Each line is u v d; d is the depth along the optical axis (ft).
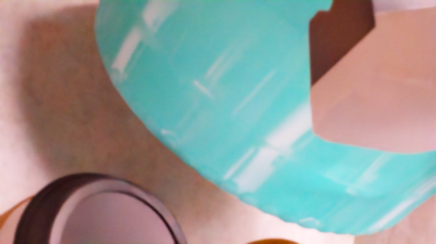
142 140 1.329
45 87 1.204
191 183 1.389
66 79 1.240
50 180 1.166
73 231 0.769
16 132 1.142
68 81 1.242
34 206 0.771
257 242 0.952
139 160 1.312
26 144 1.150
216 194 1.428
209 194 1.415
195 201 1.384
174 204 1.345
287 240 0.923
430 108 0.266
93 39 1.306
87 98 1.263
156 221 0.854
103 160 1.254
